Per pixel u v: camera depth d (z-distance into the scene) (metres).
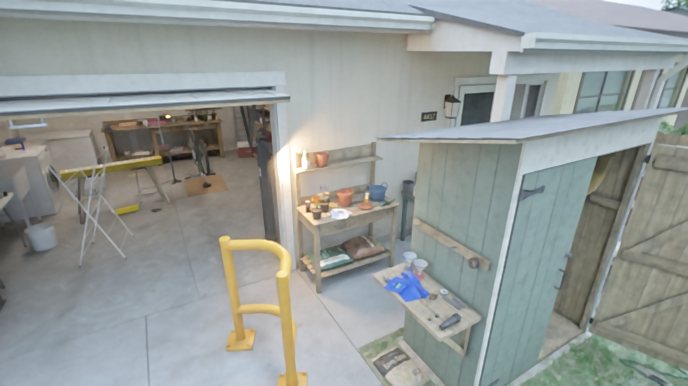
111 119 7.616
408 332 3.053
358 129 3.944
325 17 2.790
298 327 3.294
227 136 8.987
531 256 2.189
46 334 3.186
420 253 2.687
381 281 2.563
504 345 2.430
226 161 8.215
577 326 3.275
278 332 3.233
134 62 2.697
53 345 3.069
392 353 2.946
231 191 6.465
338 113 3.746
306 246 4.128
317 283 3.695
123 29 2.596
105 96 2.748
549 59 3.104
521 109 5.395
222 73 3.013
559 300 3.415
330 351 3.033
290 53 3.275
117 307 3.528
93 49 2.548
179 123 7.834
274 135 3.531
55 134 6.893
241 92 3.168
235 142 9.142
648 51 3.642
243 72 3.097
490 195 2.004
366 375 2.811
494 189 1.974
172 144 8.397
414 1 3.846
